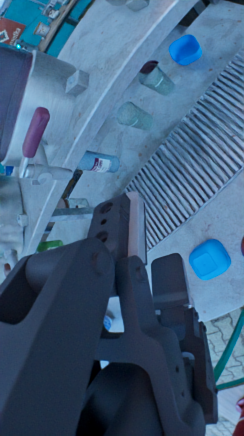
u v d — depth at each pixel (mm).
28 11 1690
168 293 93
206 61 456
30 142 180
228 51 408
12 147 244
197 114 447
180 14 178
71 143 275
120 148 665
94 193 750
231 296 370
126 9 221
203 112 462
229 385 298
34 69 221
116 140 682
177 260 109
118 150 671
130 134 637
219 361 510
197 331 71
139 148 606
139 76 1012
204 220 448
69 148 278
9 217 409
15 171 545
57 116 265
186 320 75
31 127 172
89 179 780
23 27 1826
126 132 651
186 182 461
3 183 442
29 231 412
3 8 1409
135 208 76
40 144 256
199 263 400
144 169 551
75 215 445
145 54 212
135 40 199
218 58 430
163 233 522
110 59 230
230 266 387
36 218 371
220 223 419
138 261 51
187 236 475
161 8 173
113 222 64
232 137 388
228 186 414
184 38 464
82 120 259
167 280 101
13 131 232
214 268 374
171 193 487
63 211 428
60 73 259
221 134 405
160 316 84
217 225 424
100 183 728
